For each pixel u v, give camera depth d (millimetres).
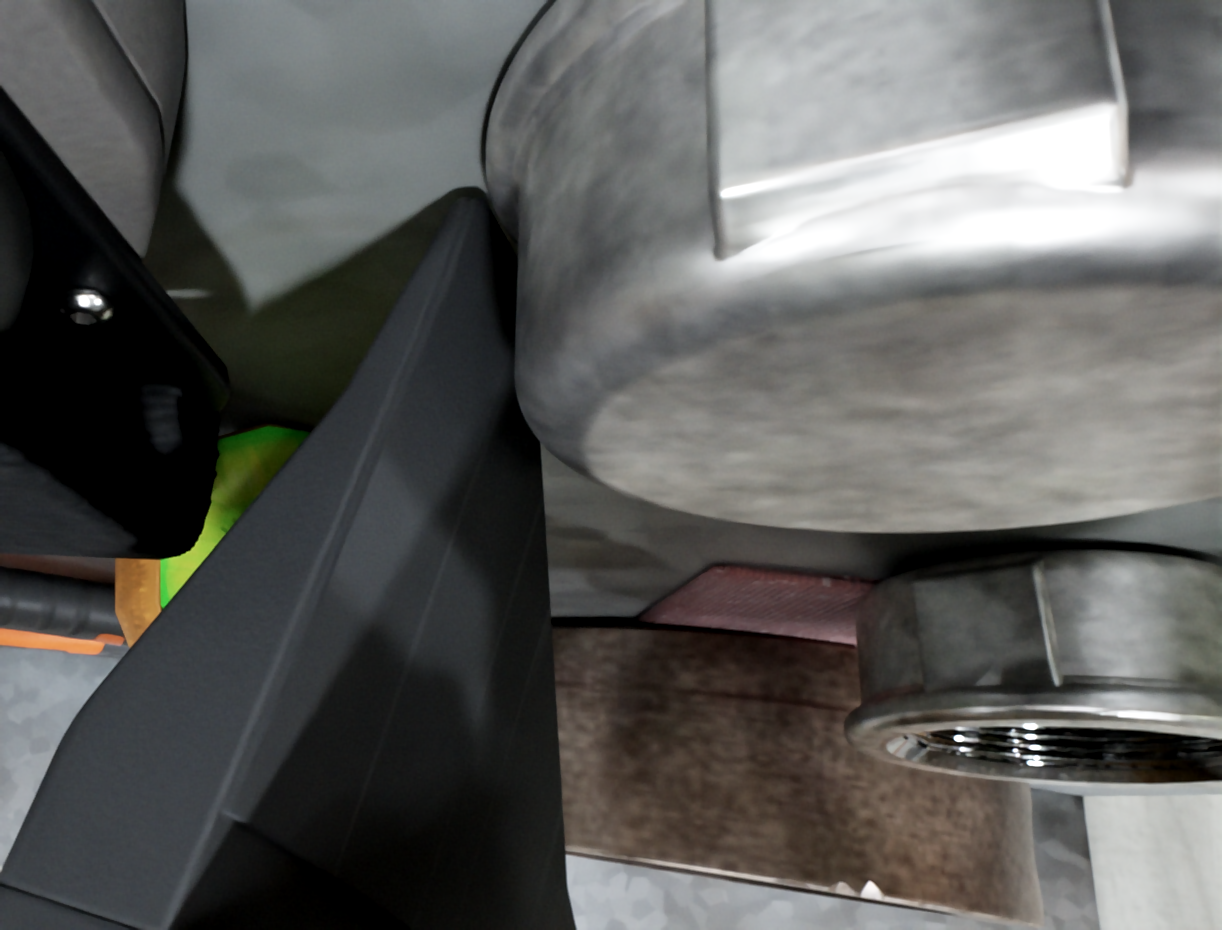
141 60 76
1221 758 171
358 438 87
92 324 95
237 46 89
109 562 297
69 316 95
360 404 90
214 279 129
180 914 68
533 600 106
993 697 160
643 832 241
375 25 85
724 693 245
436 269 96
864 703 187
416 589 89
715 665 248
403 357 90
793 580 206
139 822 74
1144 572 159
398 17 83
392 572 86
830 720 238
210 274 128
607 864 445
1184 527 157
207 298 134
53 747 473
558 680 267
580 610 265
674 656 252
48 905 74
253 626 80
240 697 76
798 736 237
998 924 430
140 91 76
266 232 117
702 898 439
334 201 109
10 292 82
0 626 289
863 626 192
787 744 237
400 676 87
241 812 72
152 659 85
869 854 227
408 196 106
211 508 158
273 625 79
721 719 243
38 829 80
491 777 99
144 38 77
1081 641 159
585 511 191
